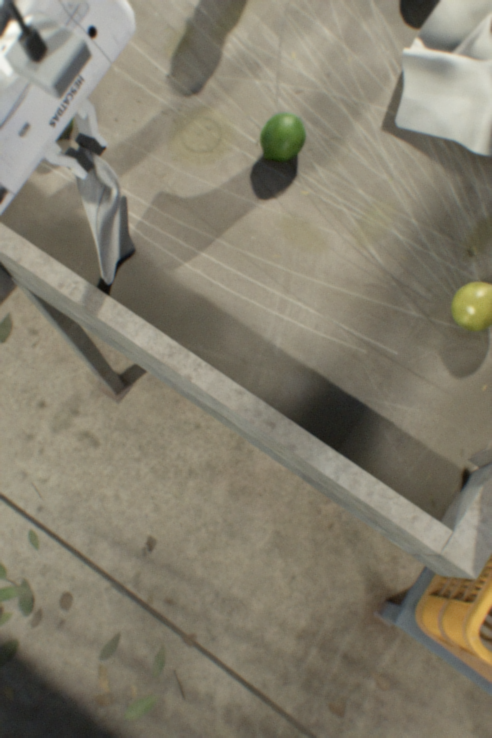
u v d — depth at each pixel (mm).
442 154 843
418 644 1355
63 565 1388
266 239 810
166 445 1456
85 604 1369
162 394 1486
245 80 869
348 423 751
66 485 1431
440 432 749
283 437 675
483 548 648
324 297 791
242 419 690
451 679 1339
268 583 1382
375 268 801
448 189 830
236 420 719
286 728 1313
